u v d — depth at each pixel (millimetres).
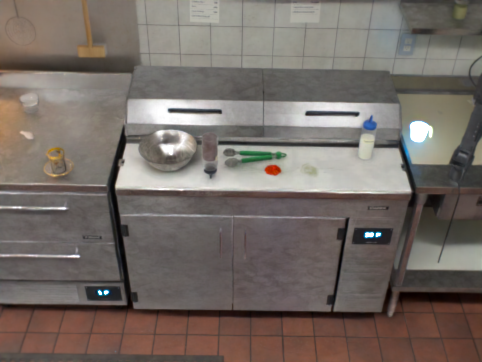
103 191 2556
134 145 2729
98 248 2754
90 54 3003
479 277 3072
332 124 2701
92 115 2930
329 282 2896
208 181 2547
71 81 3080
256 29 3022
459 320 3176
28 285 2945
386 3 2938
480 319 3184
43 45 3072
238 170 2608
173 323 3122
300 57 3118
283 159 2674
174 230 2683
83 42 3013
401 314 3197
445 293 3314
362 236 2709
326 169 2626
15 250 2762
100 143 2758
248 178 2568
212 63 3140
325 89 2797
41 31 3025
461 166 2574
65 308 3185
